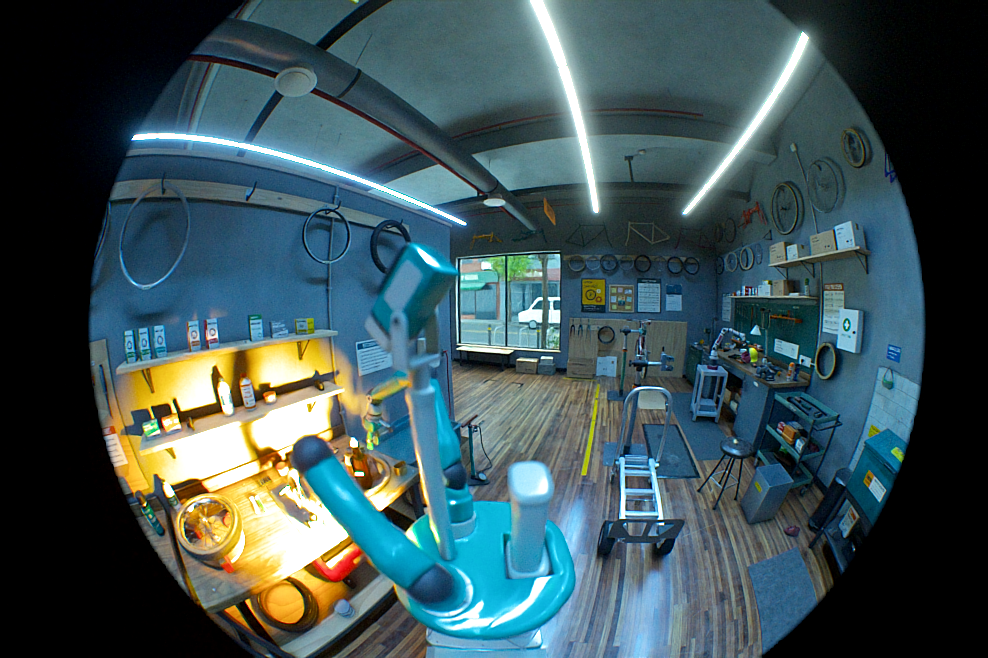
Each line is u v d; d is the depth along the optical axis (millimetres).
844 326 825
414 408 458
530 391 4606
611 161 3490
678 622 463
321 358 1213
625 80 1625
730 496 1351
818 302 1306
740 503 1203
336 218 1219
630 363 2324
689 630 363
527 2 805
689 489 1644
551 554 539
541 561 501
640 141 2357
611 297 5287
